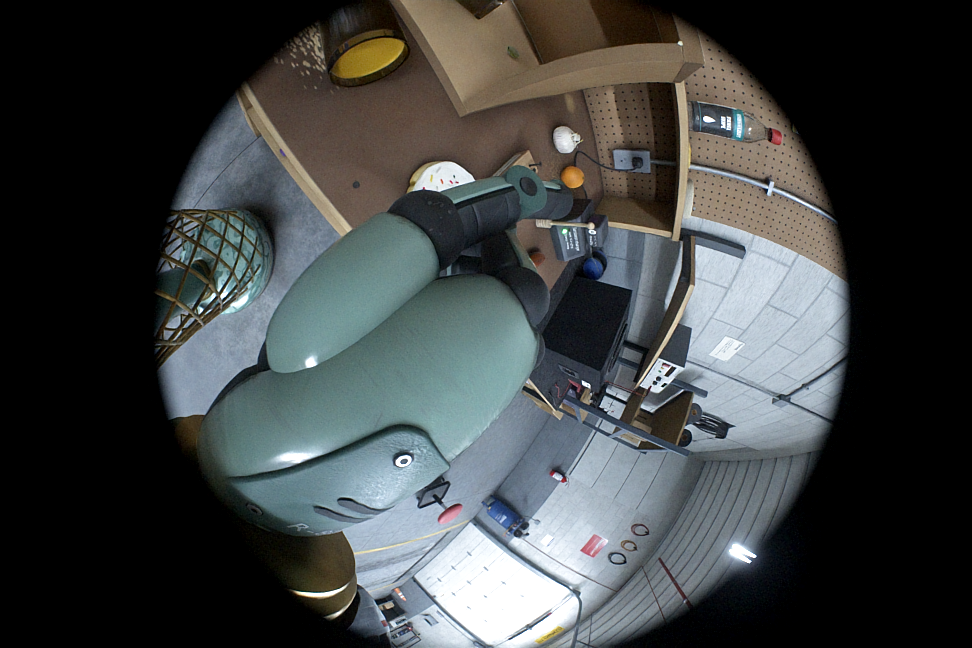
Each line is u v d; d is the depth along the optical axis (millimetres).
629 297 578
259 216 390
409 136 151
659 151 354
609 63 65
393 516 1407
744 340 545
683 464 2420
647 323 992
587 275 754
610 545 2049
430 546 2323
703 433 1602
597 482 3024
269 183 370
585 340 573
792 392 344
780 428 483
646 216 462
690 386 940
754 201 230
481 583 2077
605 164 500
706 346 767
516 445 3285
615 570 1603
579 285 686
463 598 1793
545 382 831
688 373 1025
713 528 837
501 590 1880
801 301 218
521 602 1567
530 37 148
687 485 2120
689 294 407
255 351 492
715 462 1831
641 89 238
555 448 3815
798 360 286
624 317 588
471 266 83
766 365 479
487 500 3437
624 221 482
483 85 160
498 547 2673
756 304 414
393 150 147
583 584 1602
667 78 92
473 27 95
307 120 73
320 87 61
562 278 647
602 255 732
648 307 901
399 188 170
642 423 1461
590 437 3669
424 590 1986
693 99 170
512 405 2541
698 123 176
